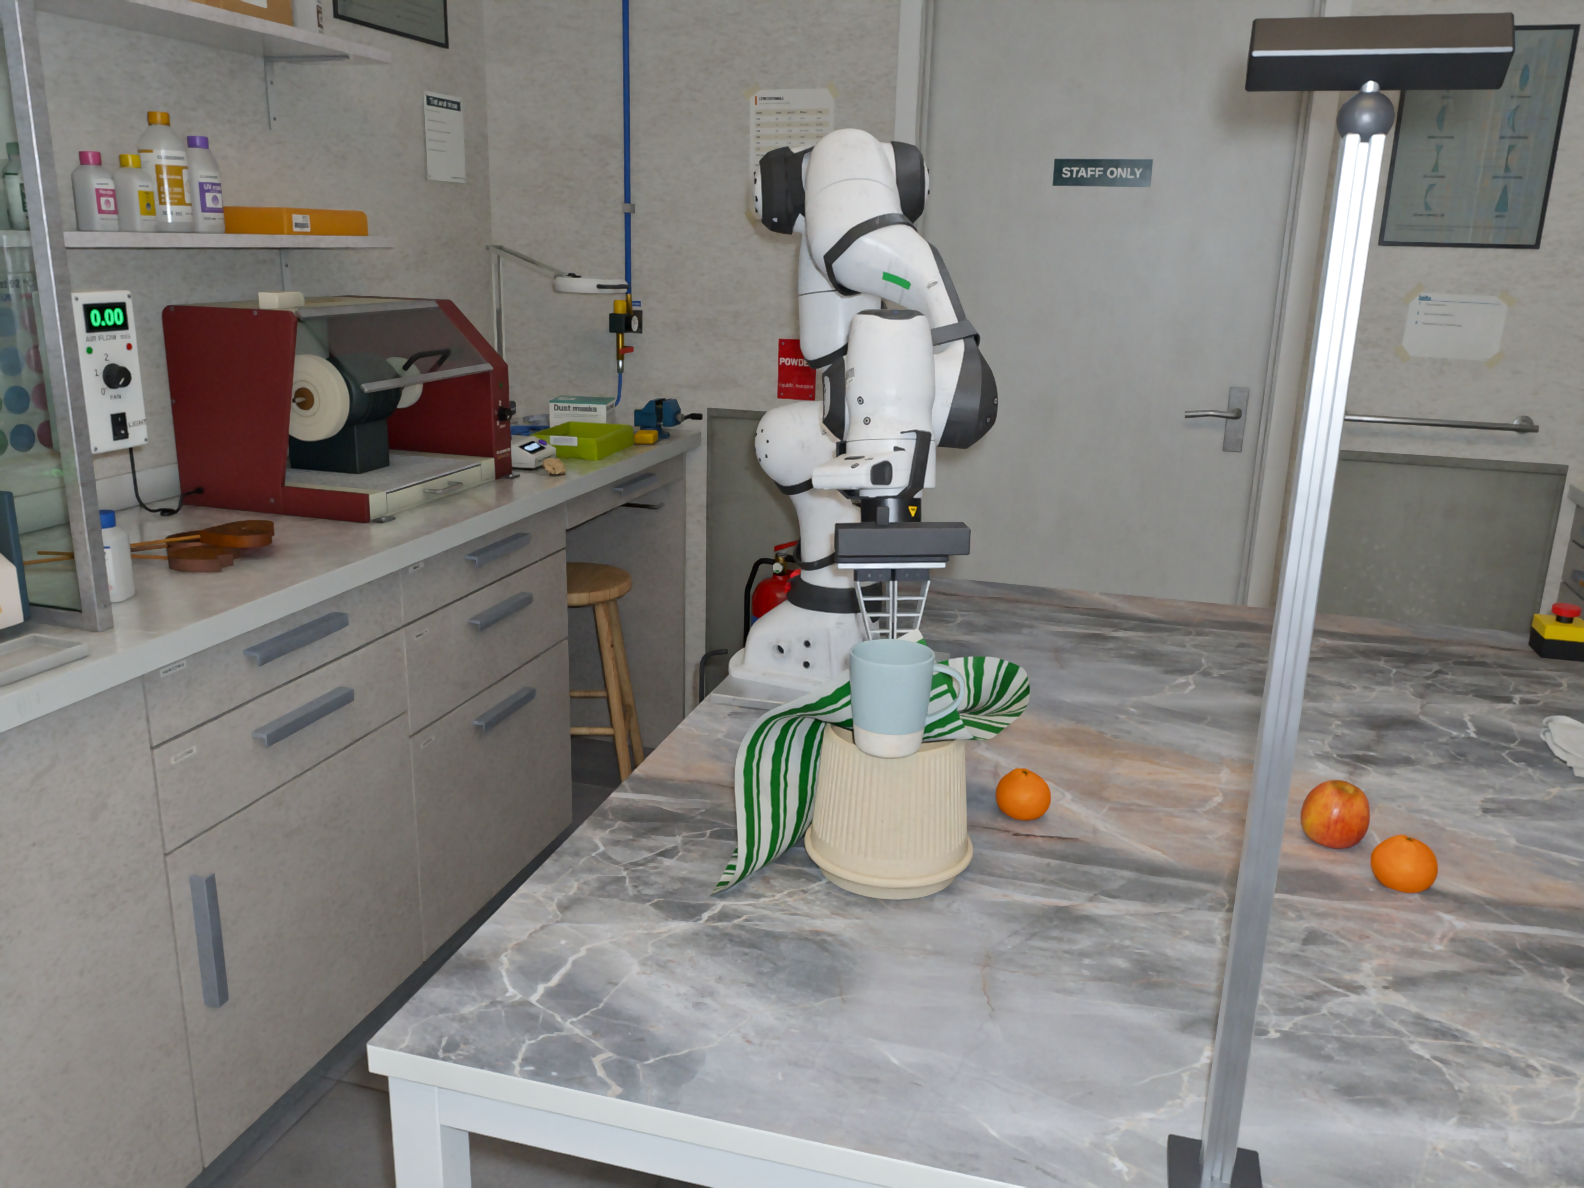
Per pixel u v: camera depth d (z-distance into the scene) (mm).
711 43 2969
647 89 3042
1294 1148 873
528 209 3213
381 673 2030
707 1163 910
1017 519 3102
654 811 1358
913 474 1169
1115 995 1046
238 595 1683
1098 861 1273
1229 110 2734
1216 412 2840
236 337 2093
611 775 3291
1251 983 782
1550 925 1174
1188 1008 1031
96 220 1905
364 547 1953
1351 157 650
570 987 1037
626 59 3010
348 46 2300
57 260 1406
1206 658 1915
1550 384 2635
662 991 1035
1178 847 1308
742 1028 989
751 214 3042
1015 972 1075
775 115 2967
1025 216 2915
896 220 1359
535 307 3277
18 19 1329
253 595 1684
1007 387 3027
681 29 2981
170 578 1755
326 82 2581
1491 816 1399
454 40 3008
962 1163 850
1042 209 2900
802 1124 884
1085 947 1116
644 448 2926
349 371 2220
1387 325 2698
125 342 1512
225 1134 1778
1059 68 2813
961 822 1203
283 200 2495
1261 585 2900
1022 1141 873
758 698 1660
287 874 1852
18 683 1343
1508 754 1575
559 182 3170
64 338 1425
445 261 3068
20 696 1325
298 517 2142
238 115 2353
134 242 1900
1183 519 2984
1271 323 2818
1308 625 717
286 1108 2011
